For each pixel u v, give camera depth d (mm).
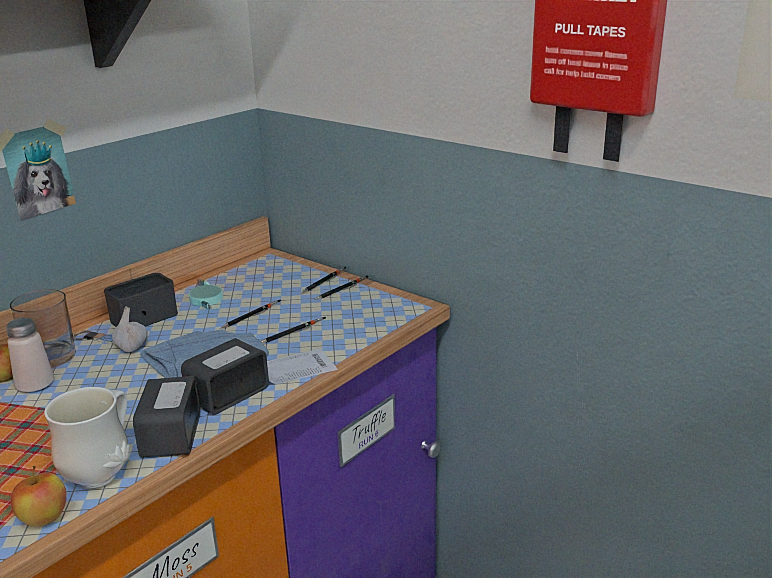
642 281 1191
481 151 1299
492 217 1330
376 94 1402
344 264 1610
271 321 1398
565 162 1206
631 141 1127
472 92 1271
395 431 1464
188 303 1473
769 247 1054
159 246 1519
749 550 1230
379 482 1467
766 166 1021
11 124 1242
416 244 1463
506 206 1304
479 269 1386
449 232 1402
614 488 1359
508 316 1380
